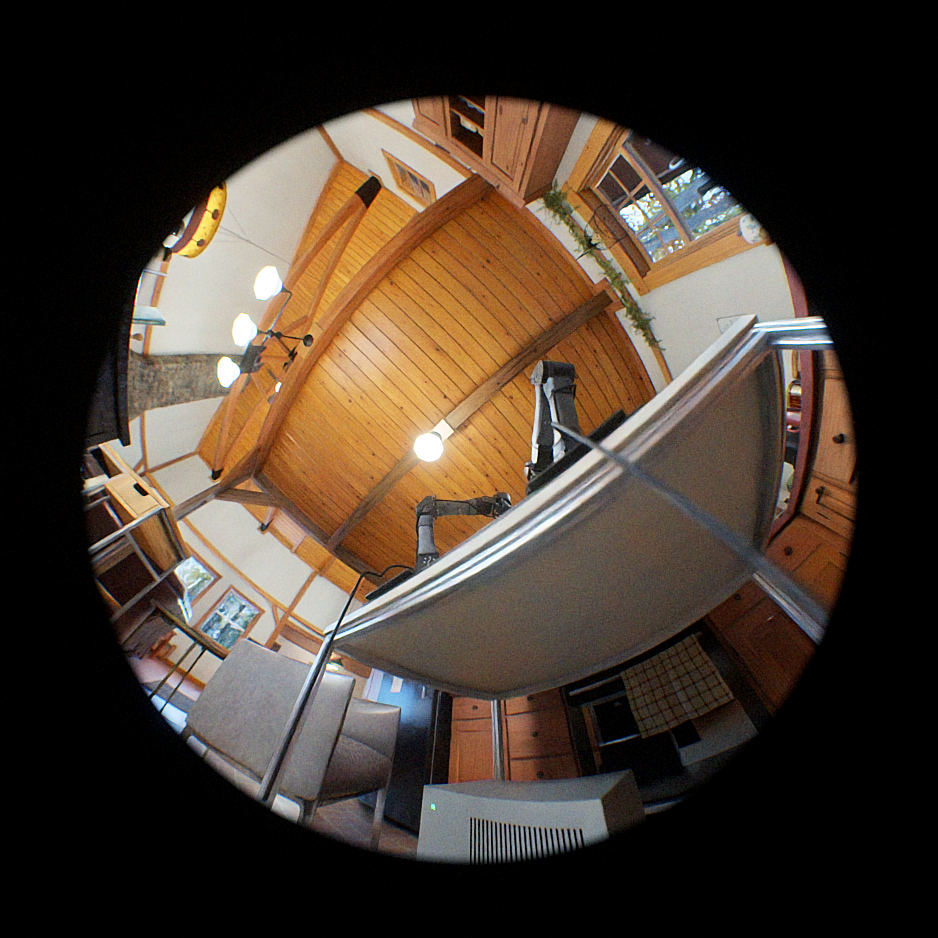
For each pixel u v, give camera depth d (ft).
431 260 4.549
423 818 0.527
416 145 2.718
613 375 5.911
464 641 1.425
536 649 1.525
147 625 2.552
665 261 2.390
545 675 1.952
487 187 3.170
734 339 0.486
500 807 0.488
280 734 1.003
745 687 0.860
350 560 9.163
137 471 7.224
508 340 5.664
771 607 1.158
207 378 9.333
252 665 1.582
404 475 6.976
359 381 6.197
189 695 3.024
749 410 0.613
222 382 3.144
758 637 1.105
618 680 2.051
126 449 5.736
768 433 0.613
